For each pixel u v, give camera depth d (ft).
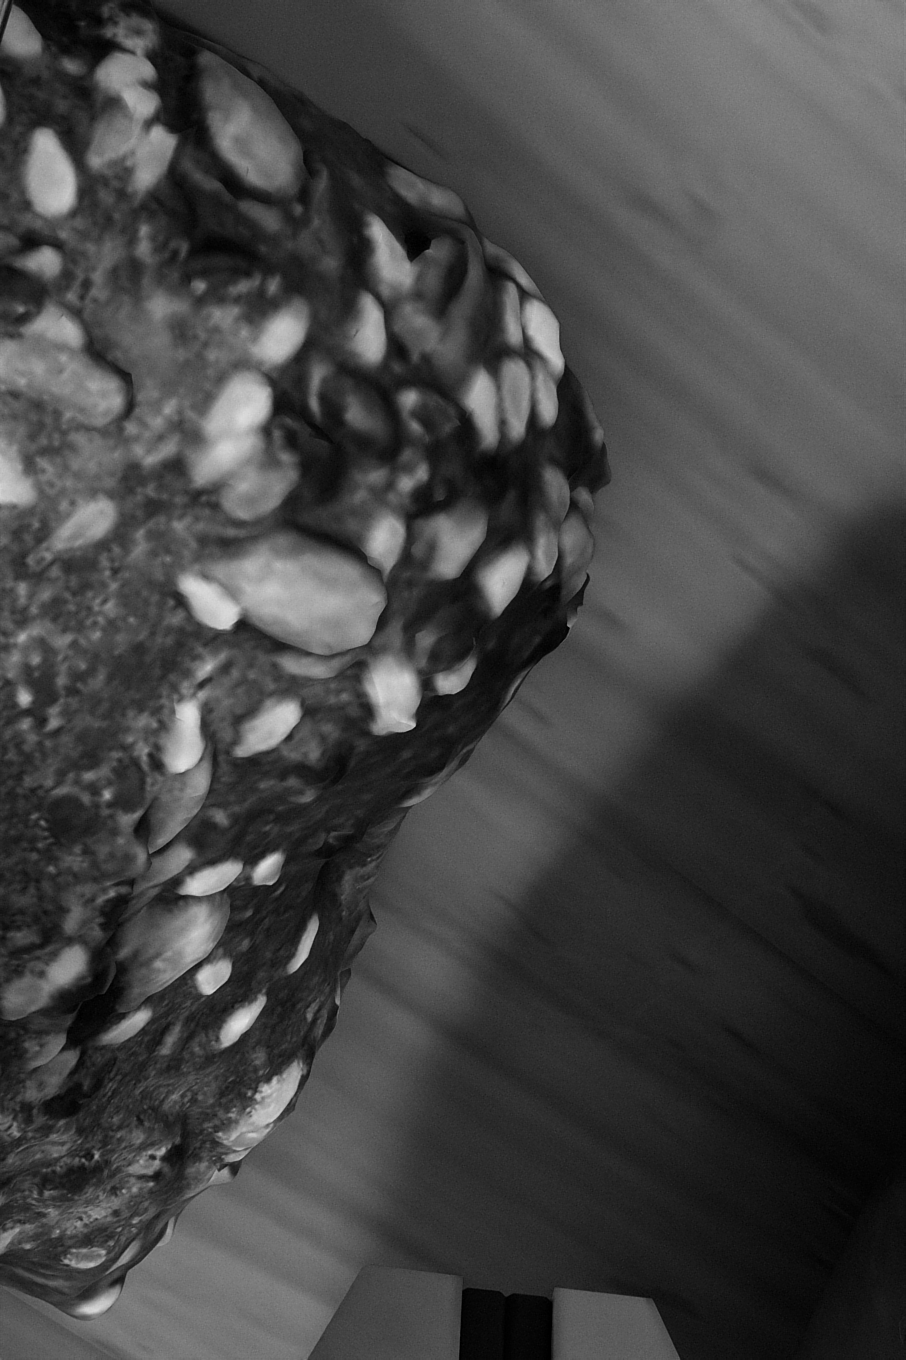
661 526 0.656
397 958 0.726
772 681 0.678
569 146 0.607
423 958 0.726
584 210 0.614
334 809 0.627
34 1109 0.630
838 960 0.722
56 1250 0.684
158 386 0.546
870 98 0.598
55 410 0.541
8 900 0.585
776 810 0.698
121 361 0.544
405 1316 0.472
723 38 0.592
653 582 0.664
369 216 0.566
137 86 0.545
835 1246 0.776
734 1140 0.756
